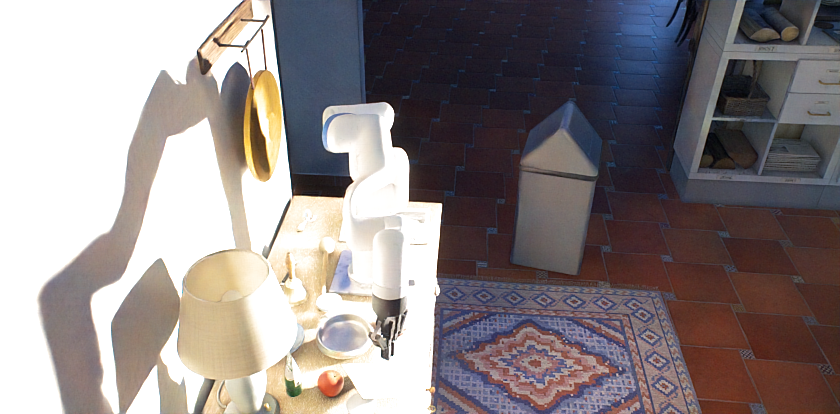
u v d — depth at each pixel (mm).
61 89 1053
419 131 5004
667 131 5053
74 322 1122
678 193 4343
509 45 6451
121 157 1242
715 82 3804
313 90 4020
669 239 3951
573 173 3329
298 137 4199
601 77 5857
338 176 4324
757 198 4216
